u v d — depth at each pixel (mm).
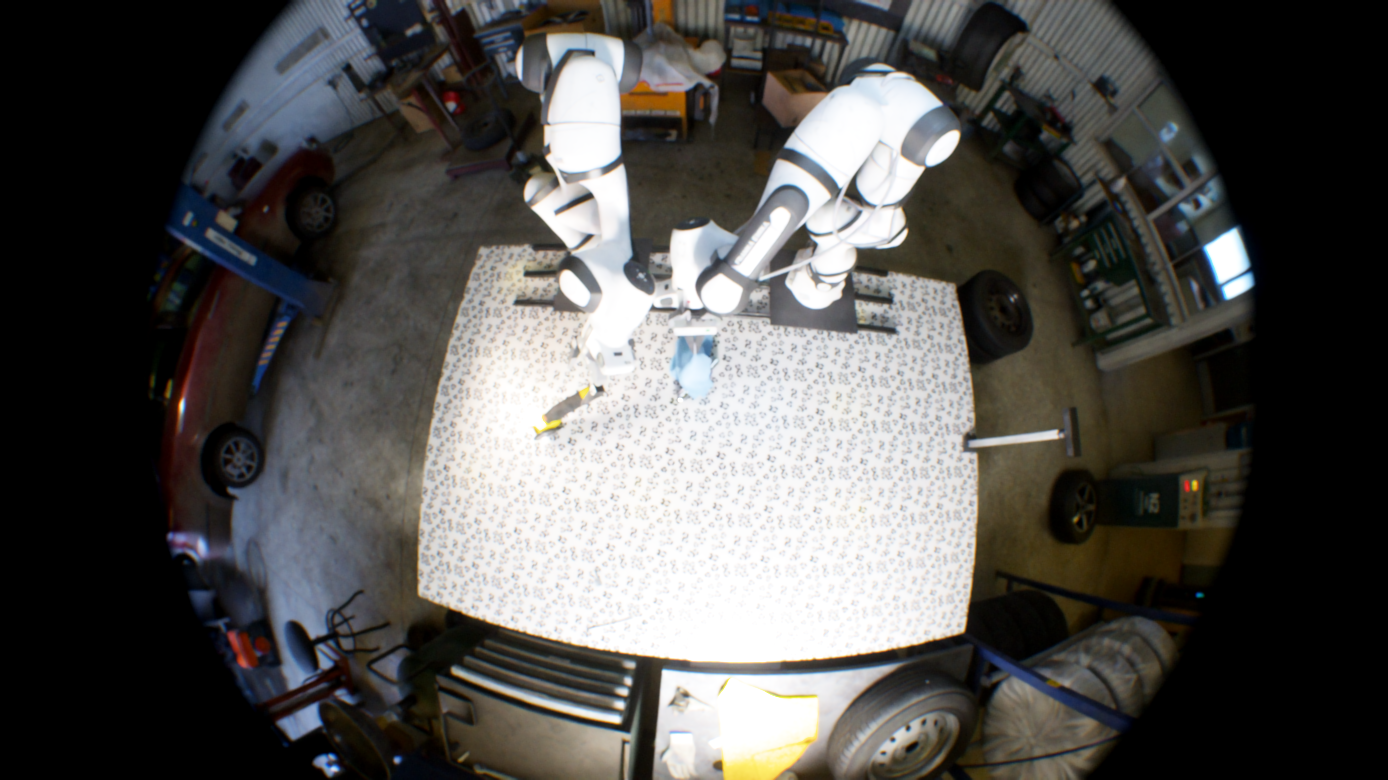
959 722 584
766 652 759
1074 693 348
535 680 803
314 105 2078
